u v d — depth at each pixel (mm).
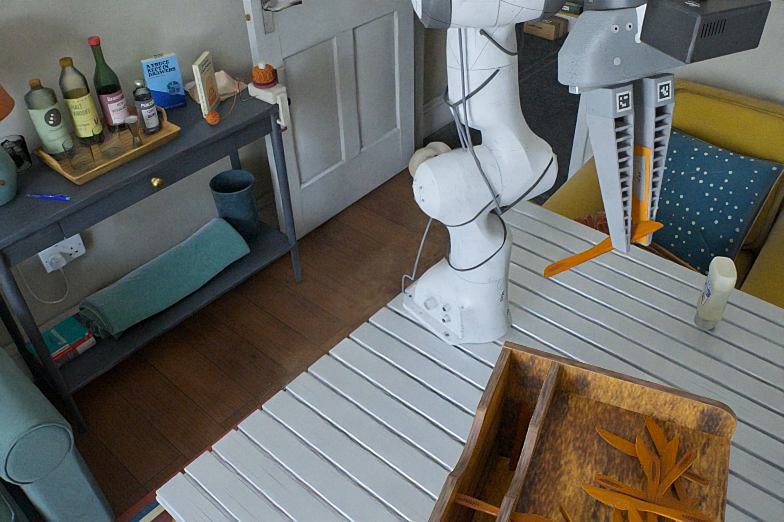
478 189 1063
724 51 416
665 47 420
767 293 1634
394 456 1088
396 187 3203
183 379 2301
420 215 3018
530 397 955
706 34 400
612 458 830
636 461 826
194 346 2422
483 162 1067
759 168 1820
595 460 829
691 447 838
